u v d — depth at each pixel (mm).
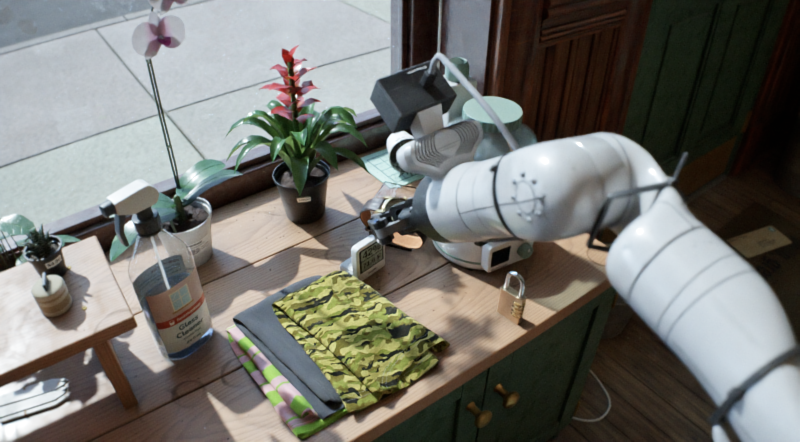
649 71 1500
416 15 1163
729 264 325
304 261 998
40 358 624
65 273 732
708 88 1781
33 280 720
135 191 673
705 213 2094
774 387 279
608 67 1350
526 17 1085
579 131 1411
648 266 345
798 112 2312
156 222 709
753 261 1869
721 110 1958
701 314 317
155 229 710
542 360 1026
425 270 984
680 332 328
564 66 1241
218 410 763
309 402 759
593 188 387
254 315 858
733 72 1866
